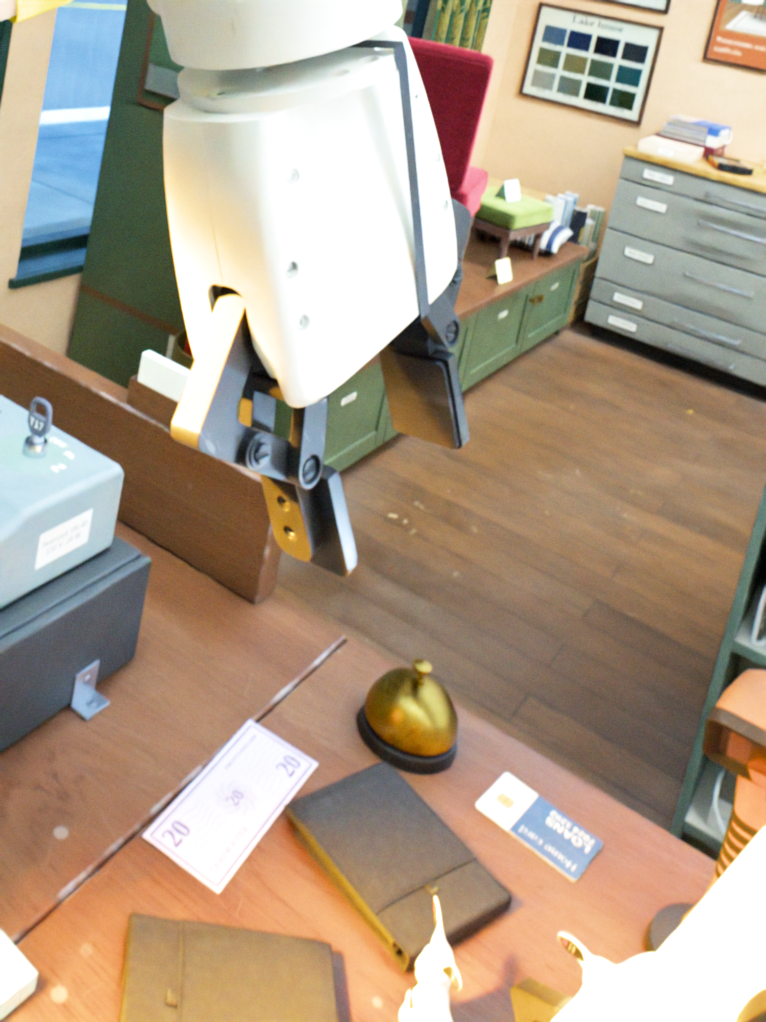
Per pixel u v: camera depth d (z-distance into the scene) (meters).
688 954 0.478
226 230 0.320
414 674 0.919
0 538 0.806
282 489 0.351
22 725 0.831
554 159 5.561
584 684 2.459
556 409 3.973
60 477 0.879
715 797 1.949
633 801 2.133
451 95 3.526
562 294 4.634
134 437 1.136
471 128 3.516
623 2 5.322
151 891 0.730
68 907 0.707
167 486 1.112
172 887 0.735
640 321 4.673
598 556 3.015
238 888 0.744
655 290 4.634
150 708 0.894
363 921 0.735
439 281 0.379
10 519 0.820
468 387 3.871
